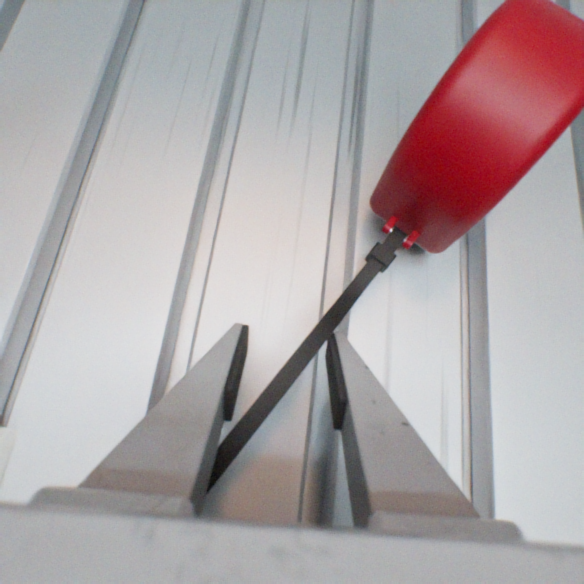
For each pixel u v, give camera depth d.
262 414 0.091
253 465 0.113
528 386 0.127
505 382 0.127
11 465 0.109
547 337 0.133
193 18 0.165
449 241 0.114
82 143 0.146
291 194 0.142
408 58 0.167
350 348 0.104
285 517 0.110
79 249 0.129
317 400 0.132
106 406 0.115
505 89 0.085
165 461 0.062
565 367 0.130
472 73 0.086
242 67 0.174
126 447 0.064
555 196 0.151
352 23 0.187
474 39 0.087
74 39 0.156
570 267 0.142
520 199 0.149
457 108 0.088
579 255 0.144
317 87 0.158
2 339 0.119
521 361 0.129
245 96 0.154
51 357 0.118
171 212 0.136
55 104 0.146
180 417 0.072
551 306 0.136
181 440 0.067
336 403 0.087
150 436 0.067
